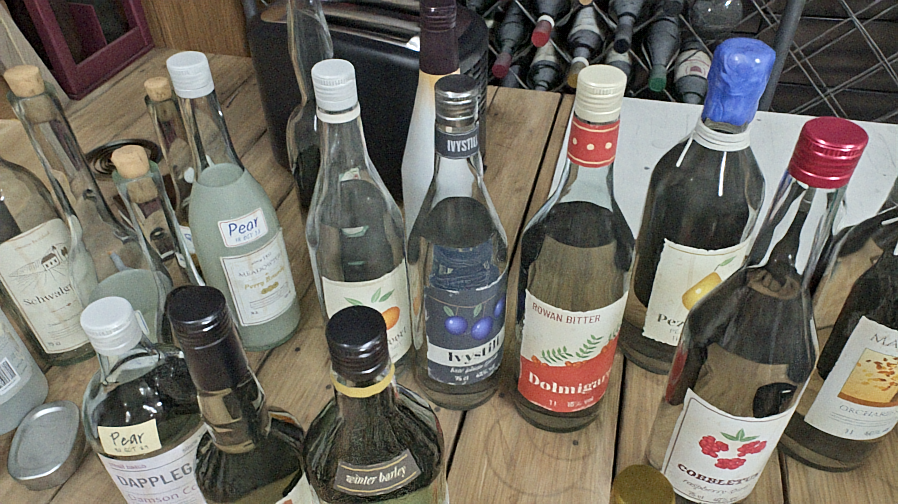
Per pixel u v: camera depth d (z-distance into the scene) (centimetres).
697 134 50.5
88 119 101.1
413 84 70.7
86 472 56.7
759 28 139.0
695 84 127.7
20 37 93.1
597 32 129.0
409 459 35.0
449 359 55.6
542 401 55.9
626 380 62.7
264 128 98.4
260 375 63.9
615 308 49.3
